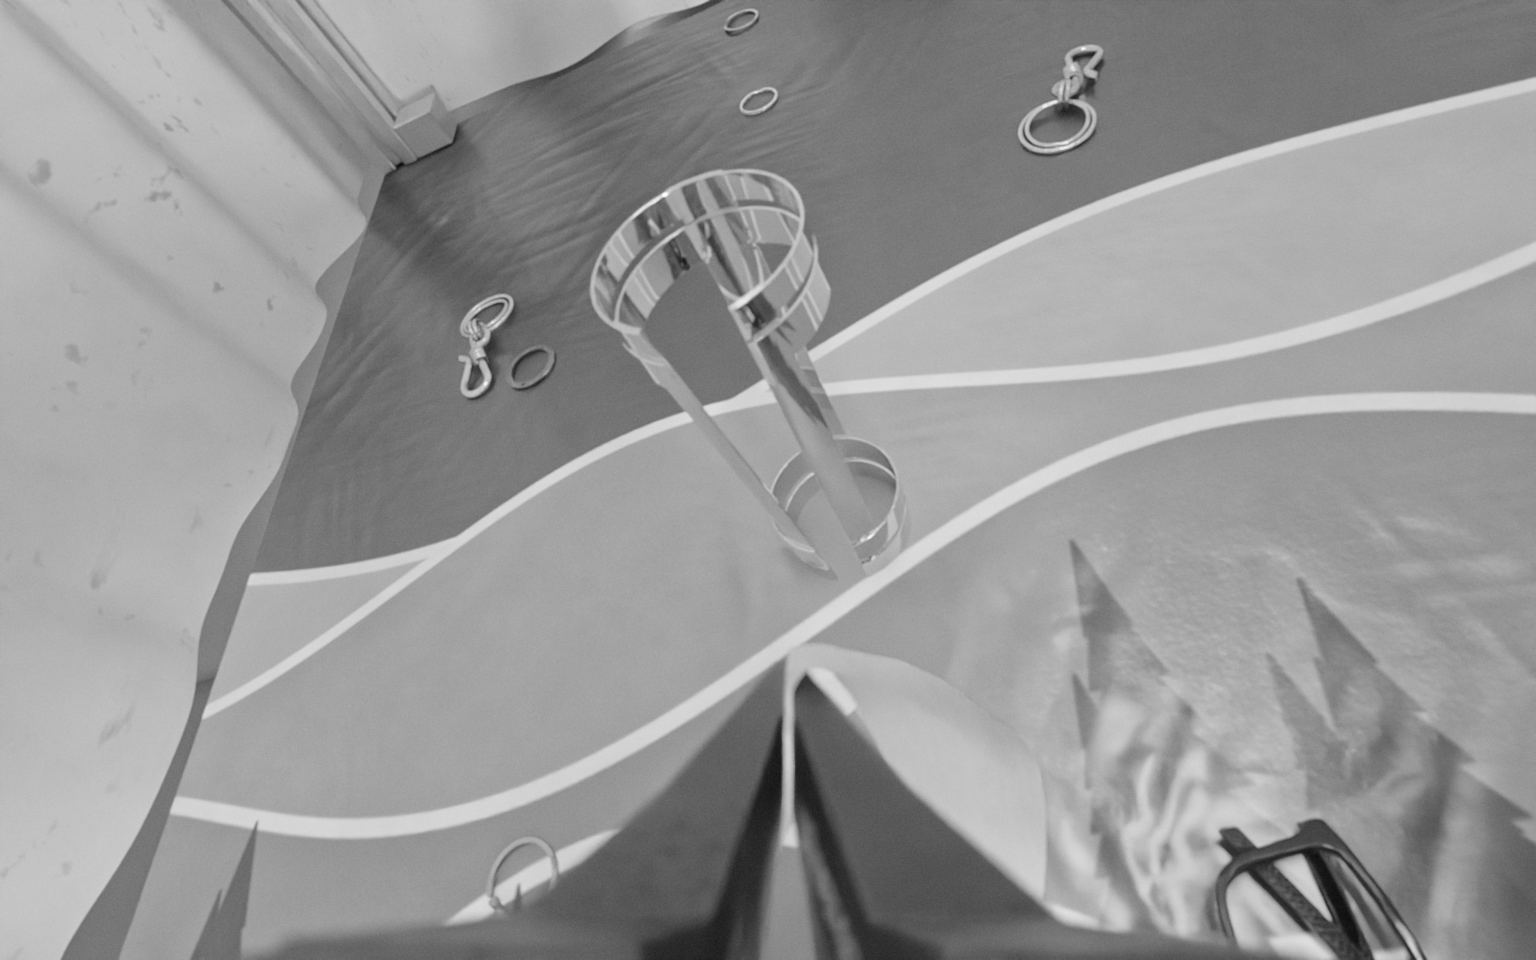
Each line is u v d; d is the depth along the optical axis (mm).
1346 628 259
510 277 570
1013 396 358
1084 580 299
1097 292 374
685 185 242
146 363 472
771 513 298
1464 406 285
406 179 735
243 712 420
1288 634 264
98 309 453
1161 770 255
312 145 710
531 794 332
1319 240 346
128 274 481
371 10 710
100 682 397
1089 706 274
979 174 451
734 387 425
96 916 1416
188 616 468
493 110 753
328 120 746
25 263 424
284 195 648
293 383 1048
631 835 76
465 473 465
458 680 380
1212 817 243
